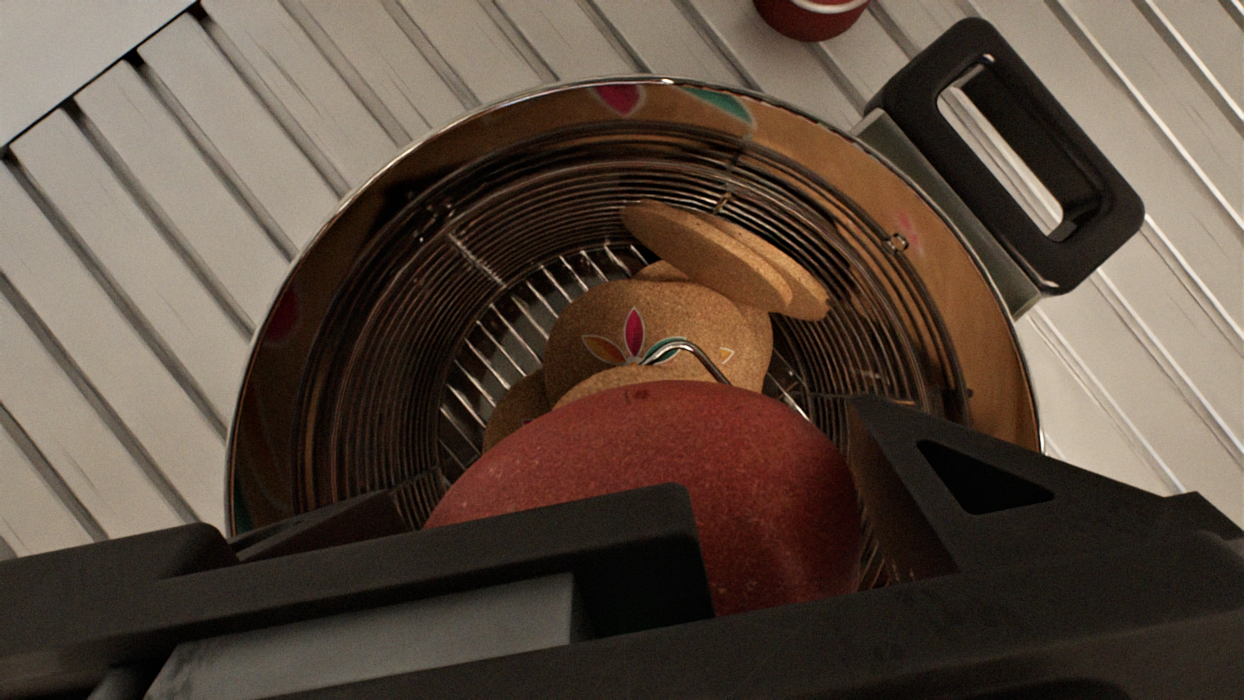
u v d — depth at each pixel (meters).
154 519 0.381
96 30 0.366
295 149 0.393
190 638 0.065
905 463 0.099
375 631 0.061
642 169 0.284
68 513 0.380
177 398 0.385
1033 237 0.205
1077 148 0.207
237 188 0.403
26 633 0.067
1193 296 0.425
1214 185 0.416
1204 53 0.419
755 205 0.294
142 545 0.076
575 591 0.062
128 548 0.076
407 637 0.060
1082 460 0.406
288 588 0.065
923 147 0.206
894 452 0.102
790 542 0.105
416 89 0.397
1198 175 0.418
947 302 0.228
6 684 0.071
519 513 0.067
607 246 0.386
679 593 0.064
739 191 0.263
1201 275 0.414
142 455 0.392
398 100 0.397
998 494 0.096
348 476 0.253
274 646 0.062
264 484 0.208
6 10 0.325
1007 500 0.095
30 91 0.369
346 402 0.271
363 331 0.243
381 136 0.395
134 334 0.385
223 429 0.394
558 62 0.402
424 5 0.400
